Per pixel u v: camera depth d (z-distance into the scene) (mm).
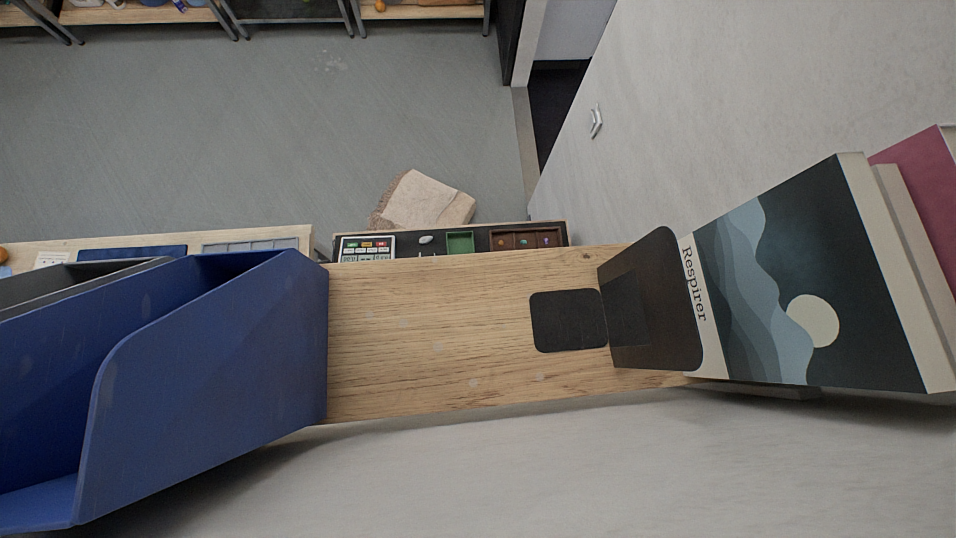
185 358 192
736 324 334
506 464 239
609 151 1072
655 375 418
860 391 362
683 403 396
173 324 185
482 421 406
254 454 344
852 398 333
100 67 2335
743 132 585
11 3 2221
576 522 150
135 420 159
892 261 219
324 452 325
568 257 449
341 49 2500
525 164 2358
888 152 257
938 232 233
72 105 2251
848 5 420
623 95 964
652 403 415
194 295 323
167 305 291
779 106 518
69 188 2110
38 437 195
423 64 2514
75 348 218
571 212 1449
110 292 243
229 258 339
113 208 2097
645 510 155
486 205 2266
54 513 141
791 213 272
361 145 2315
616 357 407
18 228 2029
